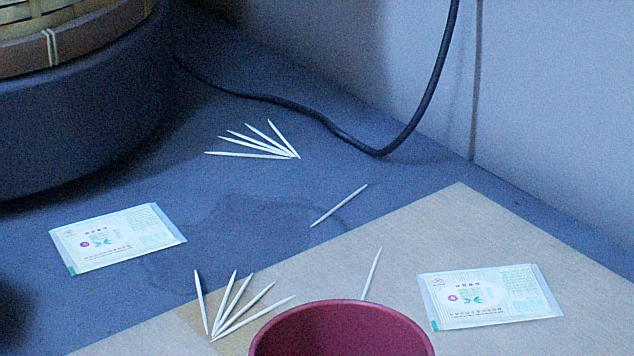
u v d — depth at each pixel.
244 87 0.939
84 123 0.759
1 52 0.705
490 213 0.769
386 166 0.831
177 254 0.728
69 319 0.665
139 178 0.810
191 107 0.907
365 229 0.750
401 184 0.809
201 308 0.668
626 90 0.718
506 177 0.830
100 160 0.780
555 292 0.690
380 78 0.915
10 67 0.712
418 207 0.774
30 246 0.731
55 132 0.744
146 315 0.671
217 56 0.991
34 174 0.746
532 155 0.803
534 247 0.733
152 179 0.809
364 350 0.539
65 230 0.744
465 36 0.823
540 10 0.758
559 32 0.750
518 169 0.818
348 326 0.534
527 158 0.807
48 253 0.725
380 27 0.897
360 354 0.540
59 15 0.734
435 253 0.727
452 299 0.678
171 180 0.809
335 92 0.934
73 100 0.746
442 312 0.668
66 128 0.749
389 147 0.820
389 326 0.526
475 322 0.659
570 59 0.749
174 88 0.936
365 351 0.539
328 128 0.880
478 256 0.724
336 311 0.530
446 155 0.846
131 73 0.786
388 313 0.523
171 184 0.804
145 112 0.814
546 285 0.697
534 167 0.804
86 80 0.749
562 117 0.769
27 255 0.722
